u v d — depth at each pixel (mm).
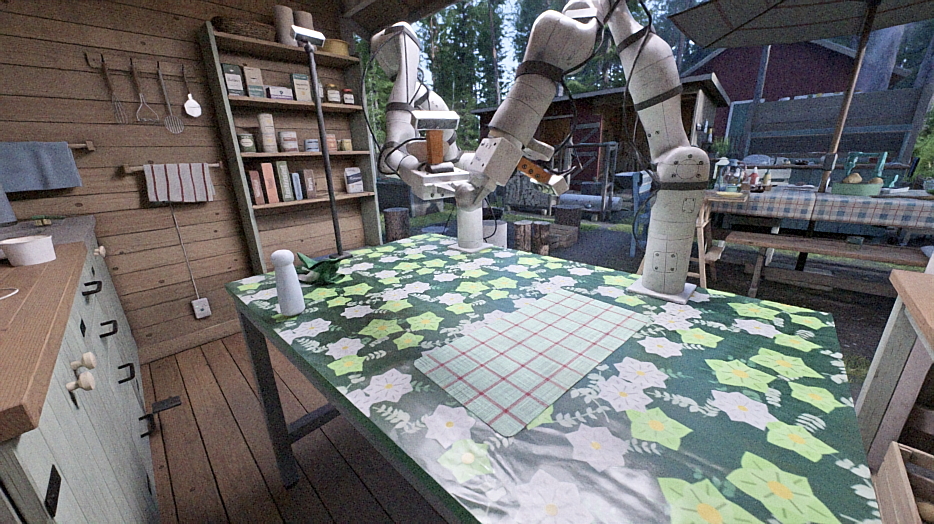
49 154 1496
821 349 568
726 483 348
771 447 388
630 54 687
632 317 692
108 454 681
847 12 2808
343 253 1184
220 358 1970
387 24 2675
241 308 928
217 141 1986
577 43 504
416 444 407
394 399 484
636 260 3453
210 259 2068
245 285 944
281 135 2050
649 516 319
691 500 333
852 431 406
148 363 1986
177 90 1821
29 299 629
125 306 1831
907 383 930
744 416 433
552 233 4056
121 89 1674
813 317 672
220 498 1153
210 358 1974
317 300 829
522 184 6325
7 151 1414
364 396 492
